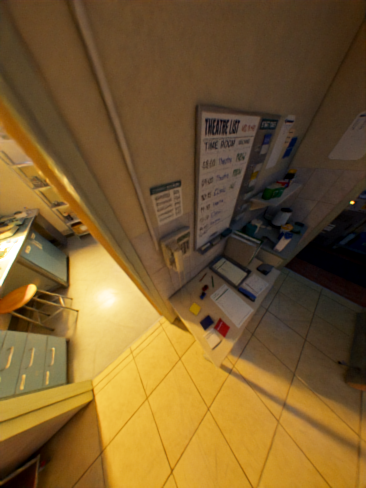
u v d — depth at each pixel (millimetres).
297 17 416
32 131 196
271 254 1128
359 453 803
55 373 1036
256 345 1256
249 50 368
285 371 1104
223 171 569
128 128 280
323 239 2139
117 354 1278
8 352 845
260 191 1100
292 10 390
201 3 252
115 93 240
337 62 772
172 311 1270
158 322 1484
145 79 256
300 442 845
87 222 446
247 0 300
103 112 242
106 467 825
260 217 1595
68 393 895
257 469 786
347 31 661
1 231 1748
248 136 554
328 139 993
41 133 202
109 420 969
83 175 263
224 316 864
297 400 979
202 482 768
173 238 548
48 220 2732
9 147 1966
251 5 311
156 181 393
